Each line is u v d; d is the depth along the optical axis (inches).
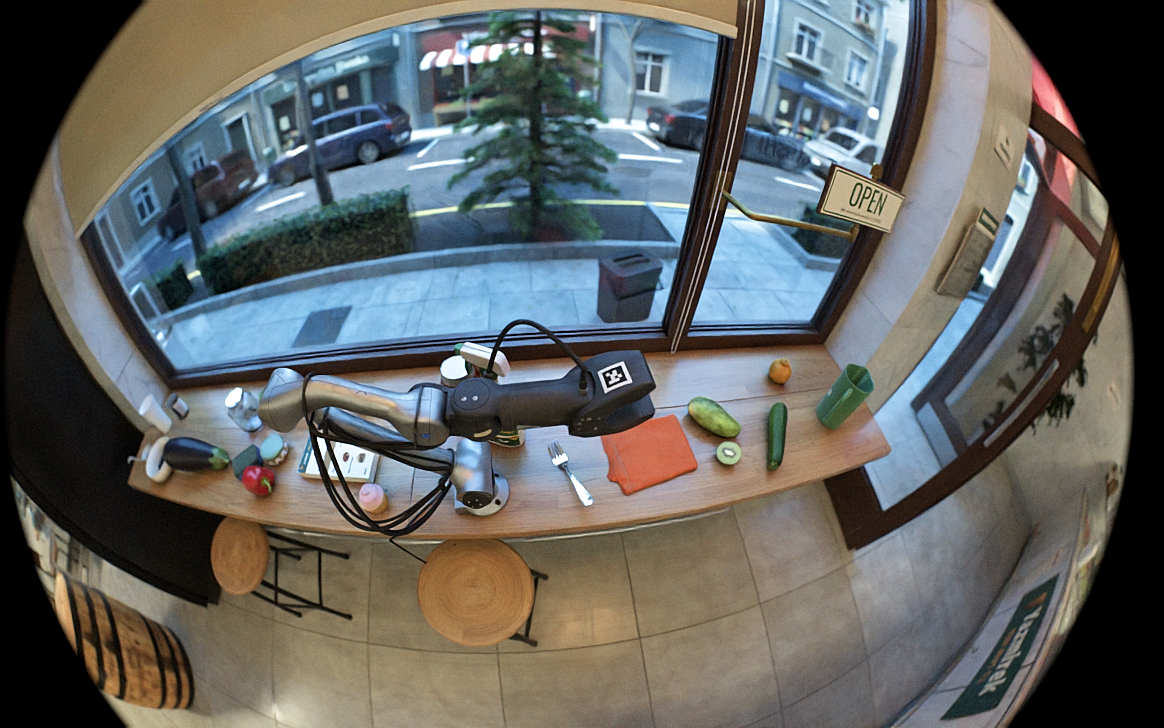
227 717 17.13
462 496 22.13
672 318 35.06
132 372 22.44
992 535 39.56
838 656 35.37
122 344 20.13
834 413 28.31
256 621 35.63
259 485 22.67
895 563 45.10
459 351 23.08
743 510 57.68
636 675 39.13
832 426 30.95
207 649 26.29
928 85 11.97
